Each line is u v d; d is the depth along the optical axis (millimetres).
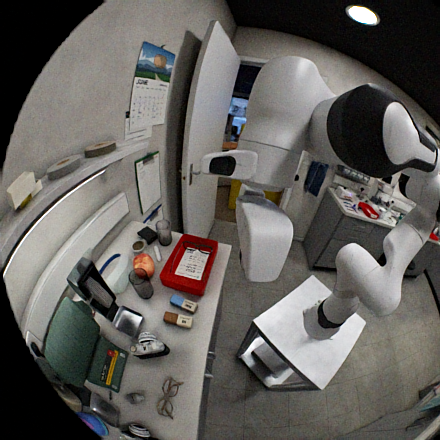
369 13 307
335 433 455
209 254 662
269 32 963
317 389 380
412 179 343
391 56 681
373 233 1630
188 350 350
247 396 746
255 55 1134
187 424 158
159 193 919
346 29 619
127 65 277
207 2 340
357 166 141
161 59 432
